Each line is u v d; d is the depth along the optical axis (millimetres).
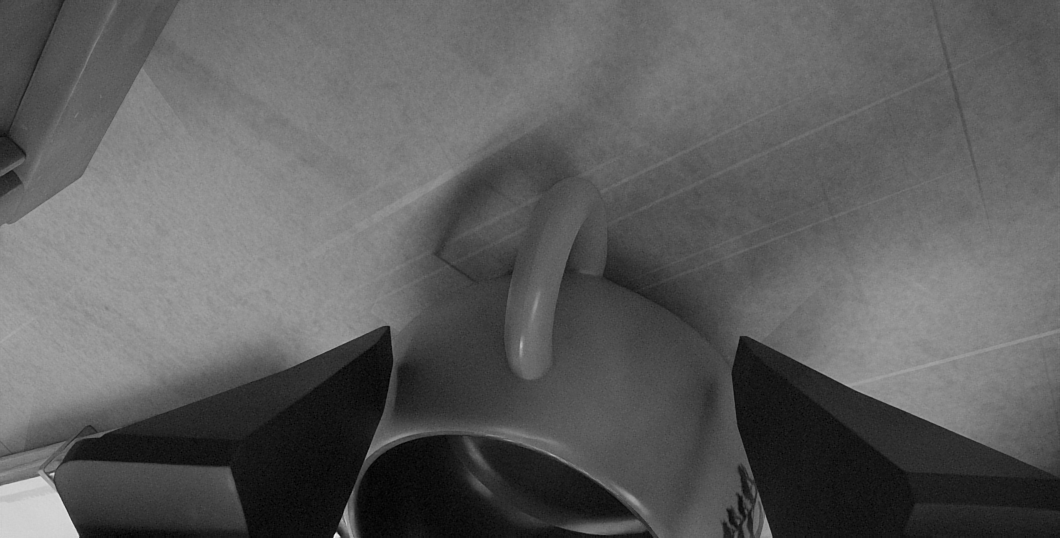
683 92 181
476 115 203
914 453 124
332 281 255
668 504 179
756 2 165
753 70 173
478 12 187
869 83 166
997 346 191
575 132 196
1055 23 150
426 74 201
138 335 309
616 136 193
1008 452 207
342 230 241
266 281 266
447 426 184
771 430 166
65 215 281
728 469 187
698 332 219
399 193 226
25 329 334
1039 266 176
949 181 172
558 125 197
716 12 169
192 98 231
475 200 218
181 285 282
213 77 224
